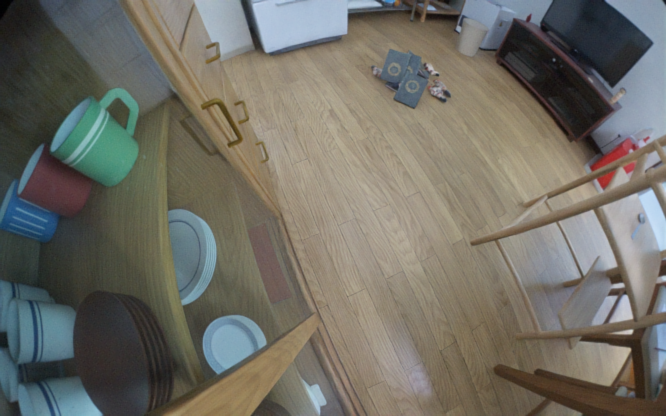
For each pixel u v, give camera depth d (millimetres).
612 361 511
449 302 720
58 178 132
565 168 923
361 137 965
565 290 694
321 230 821
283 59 1225
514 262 756
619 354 513
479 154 936
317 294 744
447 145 951
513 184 880
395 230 816
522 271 741
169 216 397
